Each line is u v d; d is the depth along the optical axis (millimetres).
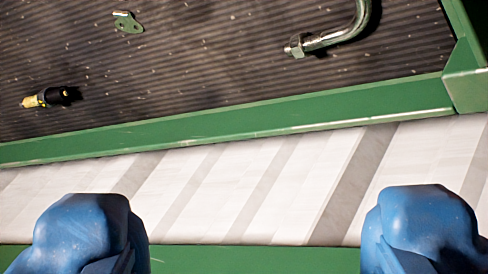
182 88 570
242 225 542
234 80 534
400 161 509
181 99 581
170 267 475
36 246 125
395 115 434
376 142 525
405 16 425
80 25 577
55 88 641
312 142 590
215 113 568
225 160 643
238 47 508
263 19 479
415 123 536
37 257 125
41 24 600
